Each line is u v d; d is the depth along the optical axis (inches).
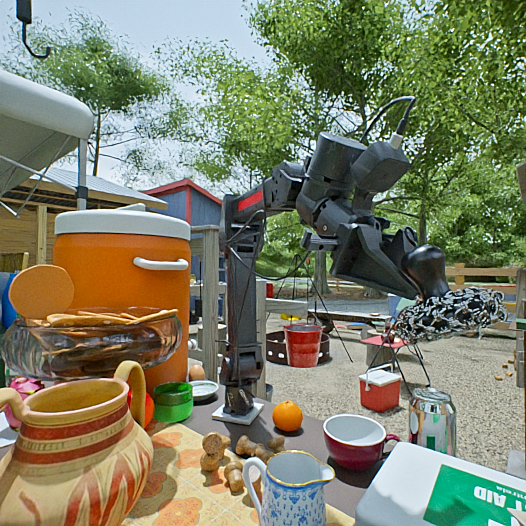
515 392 123.77
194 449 21.74
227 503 16.75
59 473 11.30
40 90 53.99
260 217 24.33
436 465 15.42
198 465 19.95
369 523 12.12
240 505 16.58
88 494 11.26
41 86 55.20
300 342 83.70
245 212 23.77
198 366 33.60
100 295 26.99
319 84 663.62
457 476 14.60
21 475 11.22
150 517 15.79
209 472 19.29
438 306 10.15
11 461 11.70
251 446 20.89
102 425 12.48
